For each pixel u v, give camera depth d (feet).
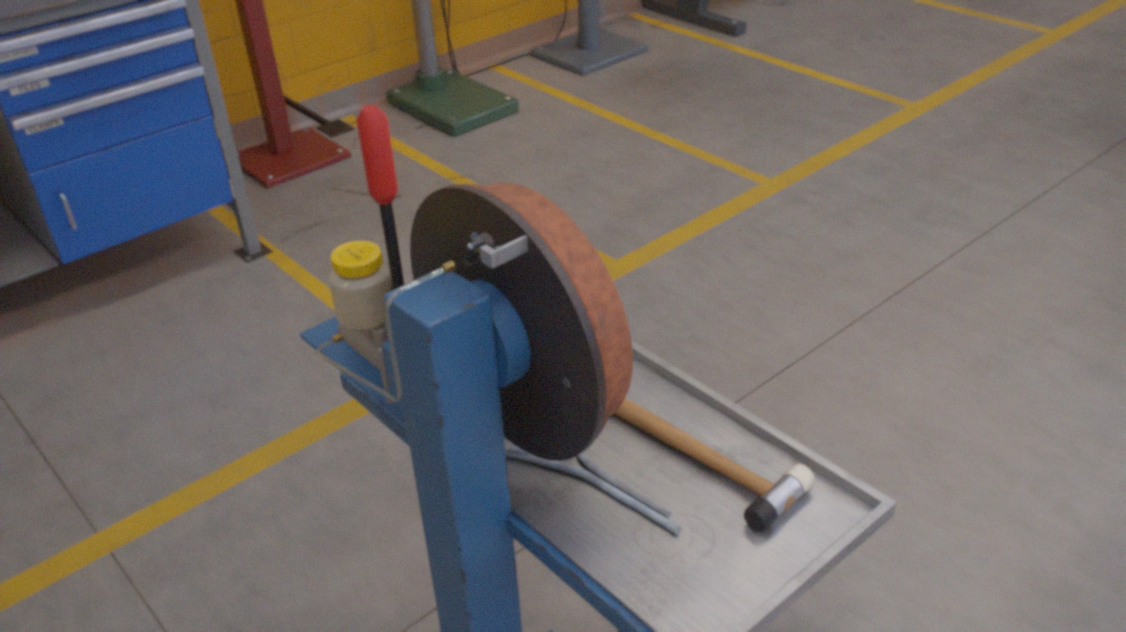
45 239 9.230
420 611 6.649
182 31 8.827
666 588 3.638
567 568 3.761
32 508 7.568
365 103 13.261
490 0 13.925
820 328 8.957
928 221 10.344
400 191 11.331
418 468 3.840
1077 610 6.465
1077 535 6.955
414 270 3.997
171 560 7.097
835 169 11.326
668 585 3.648
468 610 4.083
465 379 3.488
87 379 8.797
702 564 3.719
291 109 12.603
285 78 12.376
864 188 10.951
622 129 12.386
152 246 10.570
